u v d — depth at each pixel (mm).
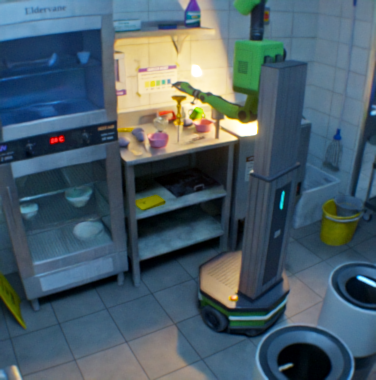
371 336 1078
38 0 1600
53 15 1663
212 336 2199
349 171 3153
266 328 2196
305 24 2992
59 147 1948
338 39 2911
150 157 2189
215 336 2199
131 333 2212
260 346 951
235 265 2369
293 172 1894
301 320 2295
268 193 1792
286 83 1621
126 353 2081
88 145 2022
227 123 2636
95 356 2052
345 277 1191
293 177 1912
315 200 3136
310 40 3085
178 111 2265
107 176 2155
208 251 2914
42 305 2381
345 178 3208
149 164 2840
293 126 1778
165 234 2709
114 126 2049
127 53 2419
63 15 1686
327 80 3126
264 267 2033
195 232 2734
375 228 3171
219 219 3300
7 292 2186
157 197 2475
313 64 3208
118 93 2358
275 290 2170
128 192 2241
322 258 2830
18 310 2227
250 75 1689
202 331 2234
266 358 927
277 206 1892
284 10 2841
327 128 3258
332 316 1134
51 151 1935
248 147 2507
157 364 2020
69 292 2499
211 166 2821
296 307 2395
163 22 2437
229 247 2958
